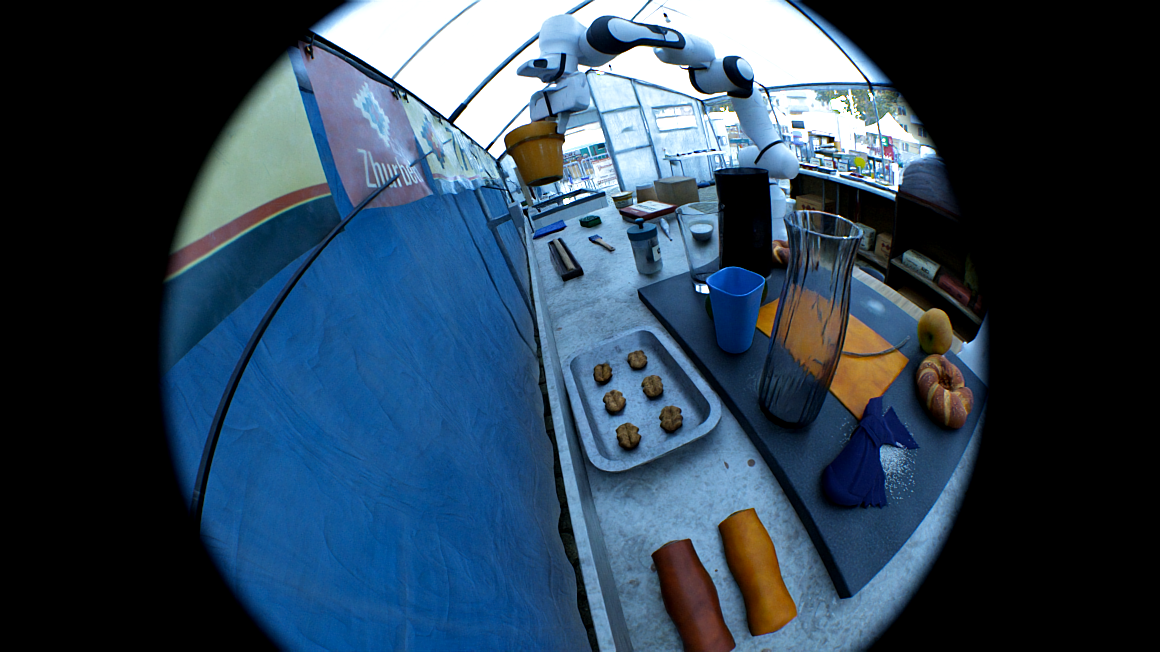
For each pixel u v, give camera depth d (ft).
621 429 1.068
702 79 1.574
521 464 2.891
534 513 2.769
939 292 1.680
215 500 0.225
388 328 1.461
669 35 1.032
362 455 1.013
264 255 0.456
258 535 0.318
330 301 0.993
